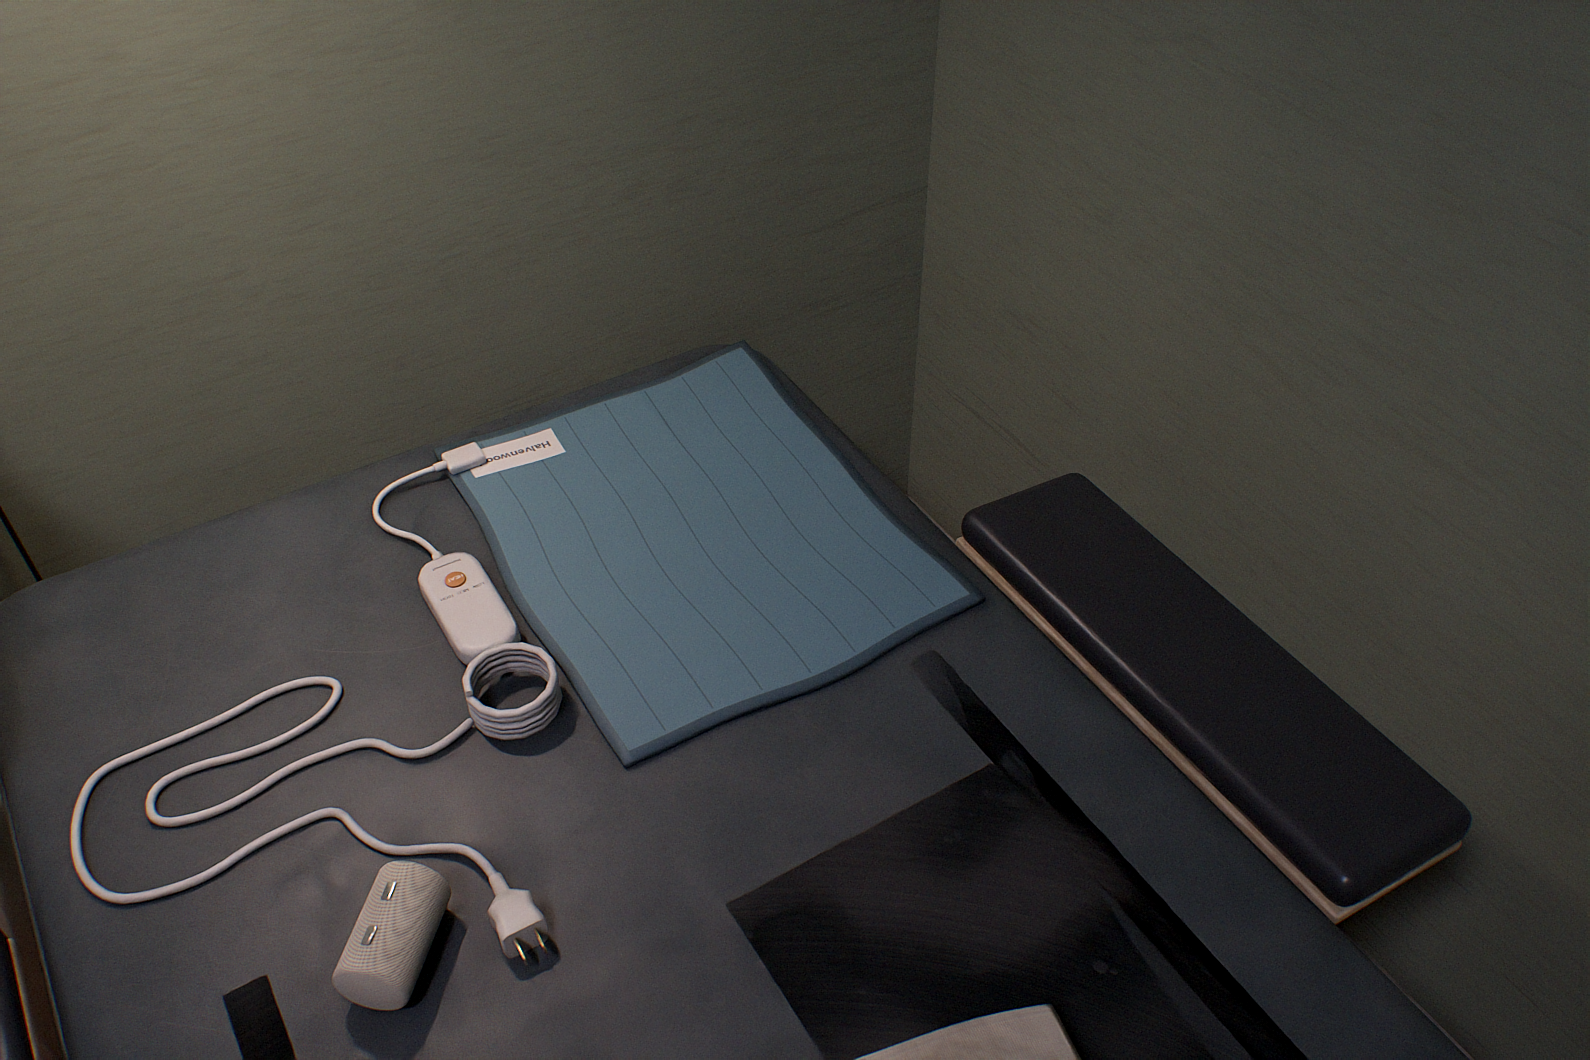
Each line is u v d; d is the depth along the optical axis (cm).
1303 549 130.6
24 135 108.7
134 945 85.3
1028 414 162.5
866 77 148.9
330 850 90.0
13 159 109.3
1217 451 136.0
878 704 98.6
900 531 110.6
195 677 100.7
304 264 127.5
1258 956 84.3
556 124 132.6
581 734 96.8
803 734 96.7
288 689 99.5
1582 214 94.7
